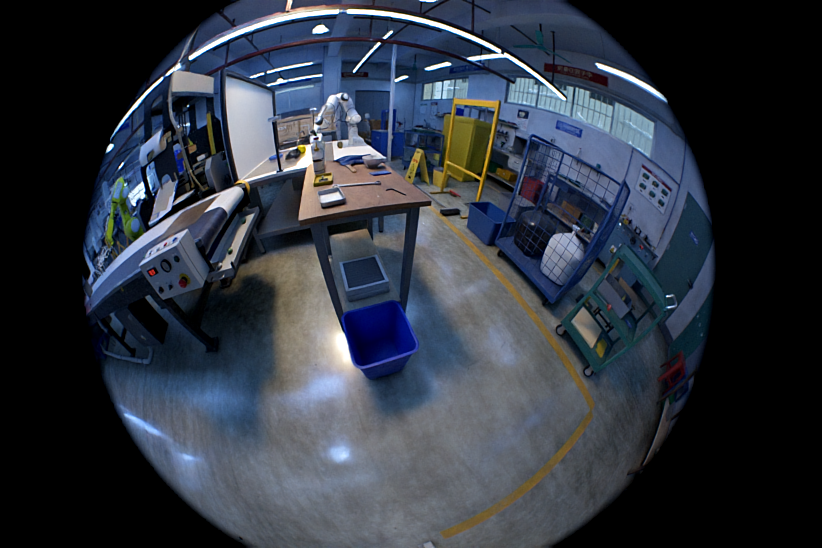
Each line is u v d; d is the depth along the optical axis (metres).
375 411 0.812
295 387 0.846
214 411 0.575
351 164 1.069
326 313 1.227
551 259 1.166
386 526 0.310
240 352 0.919
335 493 0.444
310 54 2.660
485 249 1.849
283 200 1.997
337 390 0.874
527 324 1.216
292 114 4.118
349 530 0.263
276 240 1.791
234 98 0.746
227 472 0.309
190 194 0.884
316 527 0.234
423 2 0.863
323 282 1.422
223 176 1.069
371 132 4.726
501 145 3.563
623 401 0.537
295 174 1.275
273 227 1.553
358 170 0.962
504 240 1.697
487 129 2.808
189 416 0.448
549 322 1.220
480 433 0.712
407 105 6.438
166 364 0.606
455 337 1.152
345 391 0.876
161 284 0.362
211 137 0.776
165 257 0.332
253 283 1.351
